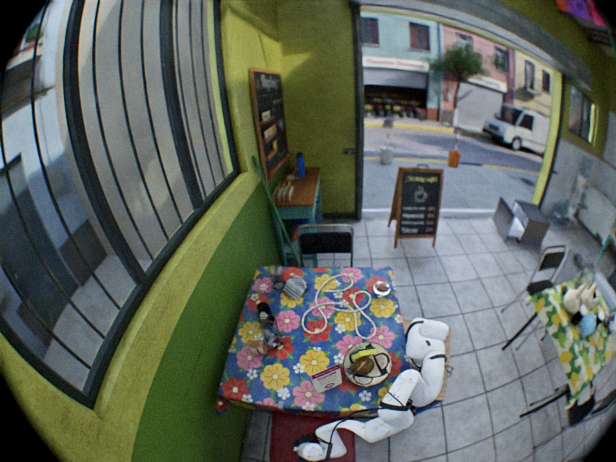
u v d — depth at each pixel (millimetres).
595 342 414
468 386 1126
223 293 1051
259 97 1461
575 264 1261
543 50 1067
